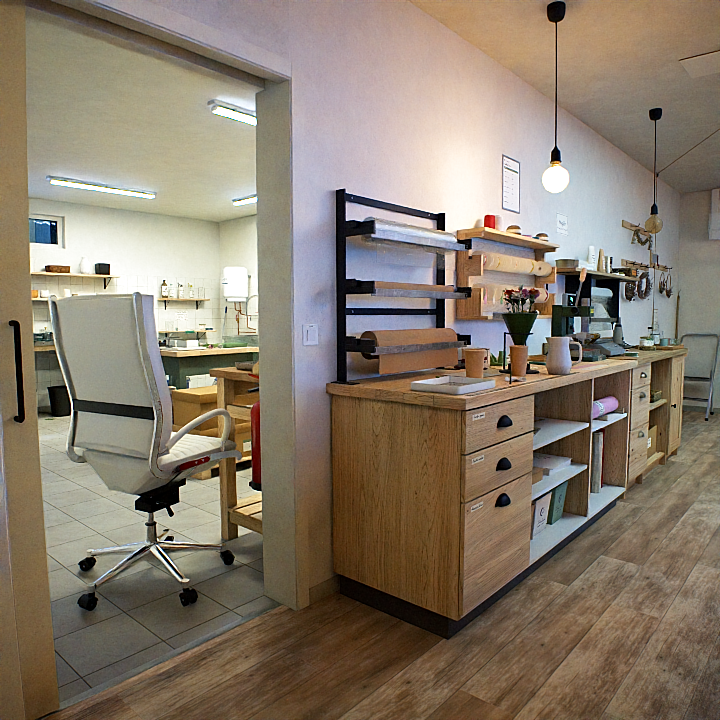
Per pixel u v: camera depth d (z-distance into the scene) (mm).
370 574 2239
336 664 1893
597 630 2078
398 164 2590
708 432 5563
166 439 2258
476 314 2935
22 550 1545
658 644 1974
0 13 1427
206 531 3086
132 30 1760
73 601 2299
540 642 2009
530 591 2392
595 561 2675
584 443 2924
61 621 2142
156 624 2136
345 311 2298
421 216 2721
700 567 2580
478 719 1618
